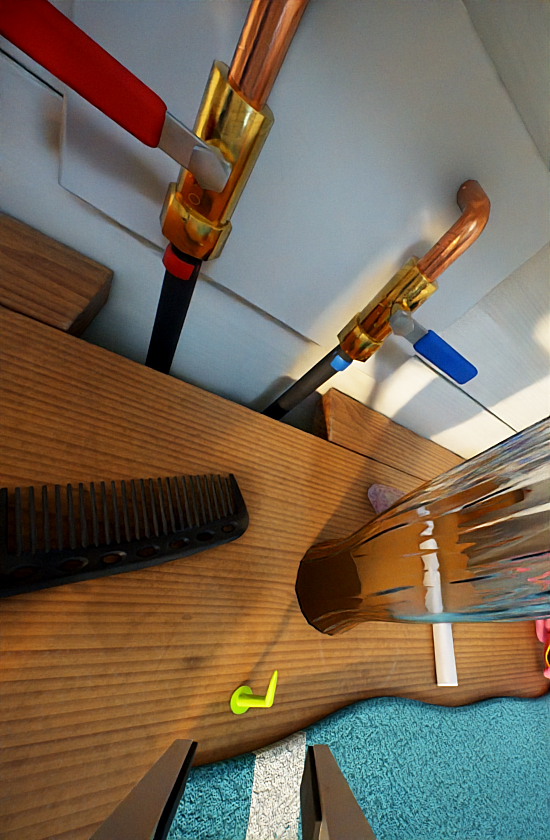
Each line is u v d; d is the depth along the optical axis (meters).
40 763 0.122
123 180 0.183
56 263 0.213
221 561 0.198
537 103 0.182
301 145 0.175
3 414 0.161
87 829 0.122
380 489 0.308
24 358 0.177
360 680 0.223
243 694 0.171
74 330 0.213
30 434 0.164
